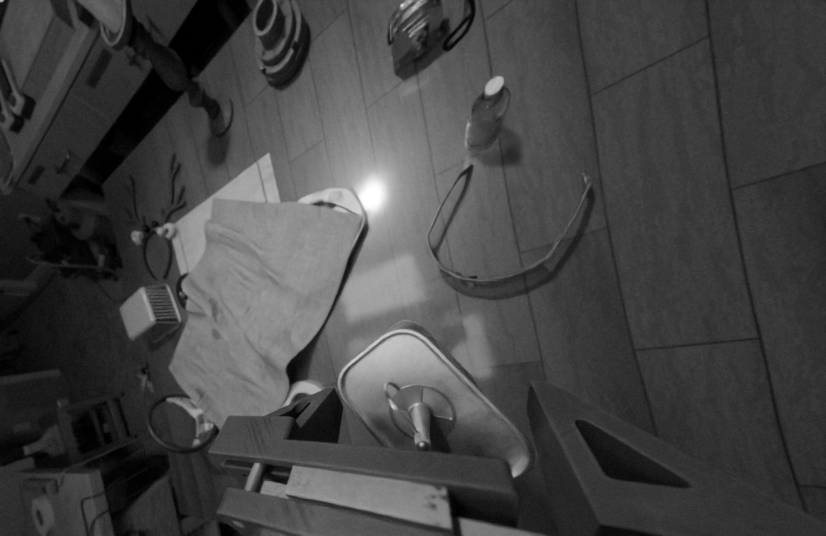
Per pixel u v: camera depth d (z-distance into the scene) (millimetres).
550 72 362
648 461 70
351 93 480
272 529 69
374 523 59
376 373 125
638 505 64
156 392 912
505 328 412
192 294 678
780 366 310
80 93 862
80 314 2653
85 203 1349
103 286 2374
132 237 836
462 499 62
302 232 547
